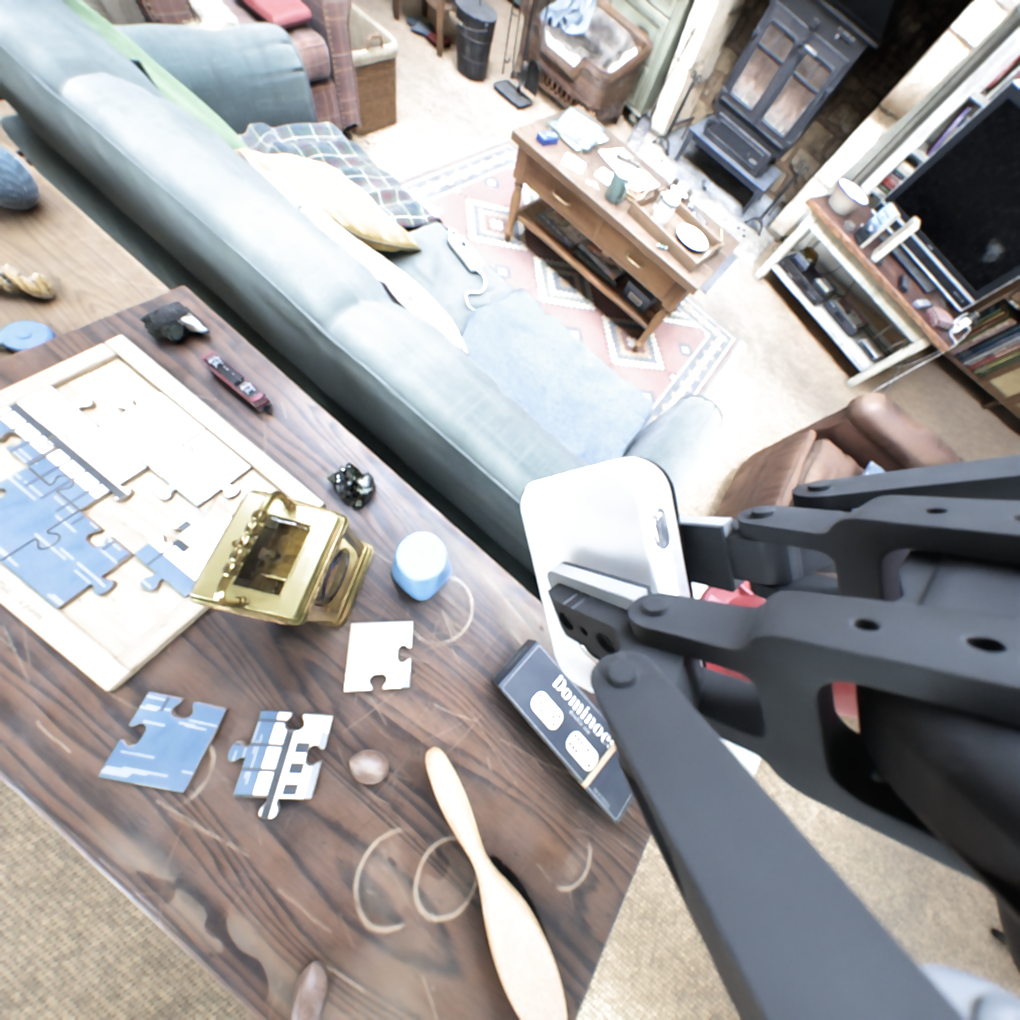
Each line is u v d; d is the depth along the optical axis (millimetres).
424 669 372
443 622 392
